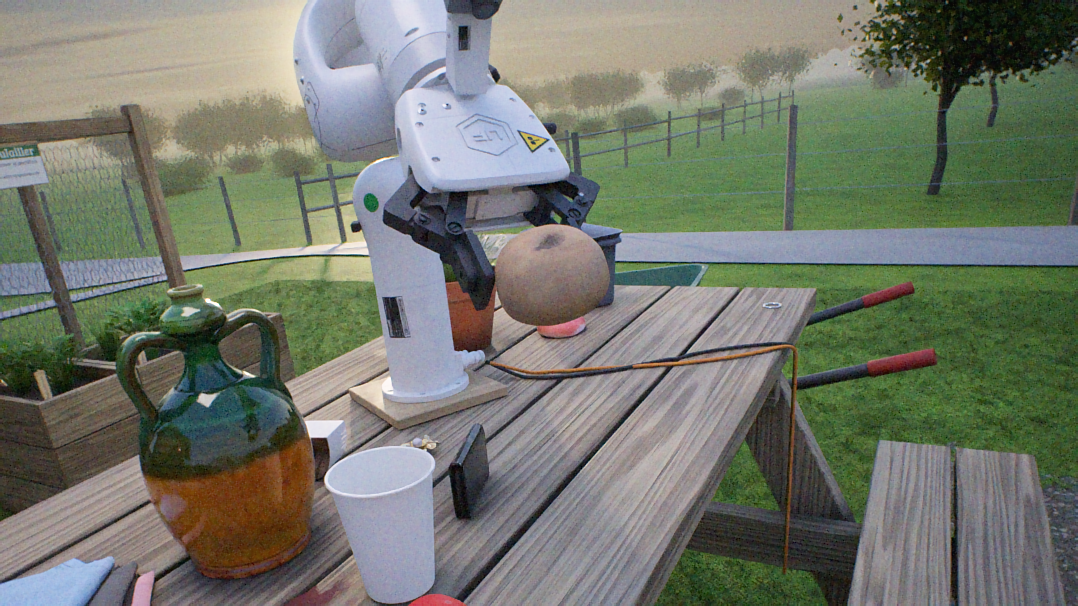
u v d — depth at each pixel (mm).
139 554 746
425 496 598
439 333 1012
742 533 1337
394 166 928
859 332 3448
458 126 493
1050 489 2055
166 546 756
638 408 961
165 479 632
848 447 2409
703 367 1077
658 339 1220
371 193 926
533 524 723
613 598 602
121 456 2487
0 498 2610
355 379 1188
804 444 1266
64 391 2505
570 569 646
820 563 1286
